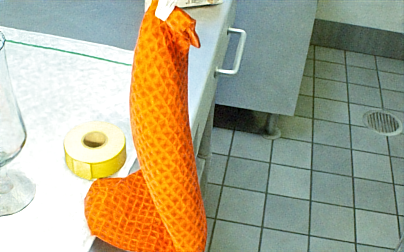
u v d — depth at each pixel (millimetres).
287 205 1765
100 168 579
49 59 772
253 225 1688
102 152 584
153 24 430
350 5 2433
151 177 493
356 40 2540
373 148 2021
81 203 562
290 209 1751
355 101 2255
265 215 1724
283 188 1825
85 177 585
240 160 1921
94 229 517
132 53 800
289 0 1620
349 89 2323
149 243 529
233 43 1755
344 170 1915
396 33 2473
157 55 442
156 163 481
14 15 881
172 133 472
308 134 2061
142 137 479
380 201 1803
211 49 831
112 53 796
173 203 495
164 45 441
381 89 2342
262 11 1662
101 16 893
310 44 2603
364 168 1930
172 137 473
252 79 1832
